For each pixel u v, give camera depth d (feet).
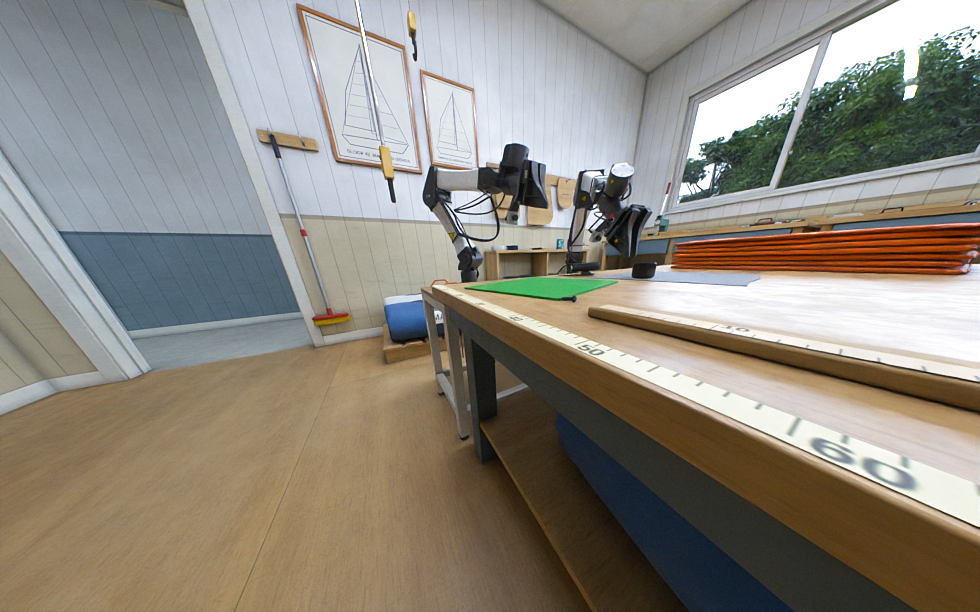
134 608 1.439
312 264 5.244
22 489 2.264
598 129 8.385
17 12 5.023
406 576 1.542
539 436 1.956
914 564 0.177
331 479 2.256
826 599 0.306
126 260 6.695
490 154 6.706
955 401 0.278
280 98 4.407
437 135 5.854
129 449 2.726
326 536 1.785
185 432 2.978
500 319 0.778
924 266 1.506
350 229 5.563
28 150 5.522
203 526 1.884
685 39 7.374
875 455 0.218
